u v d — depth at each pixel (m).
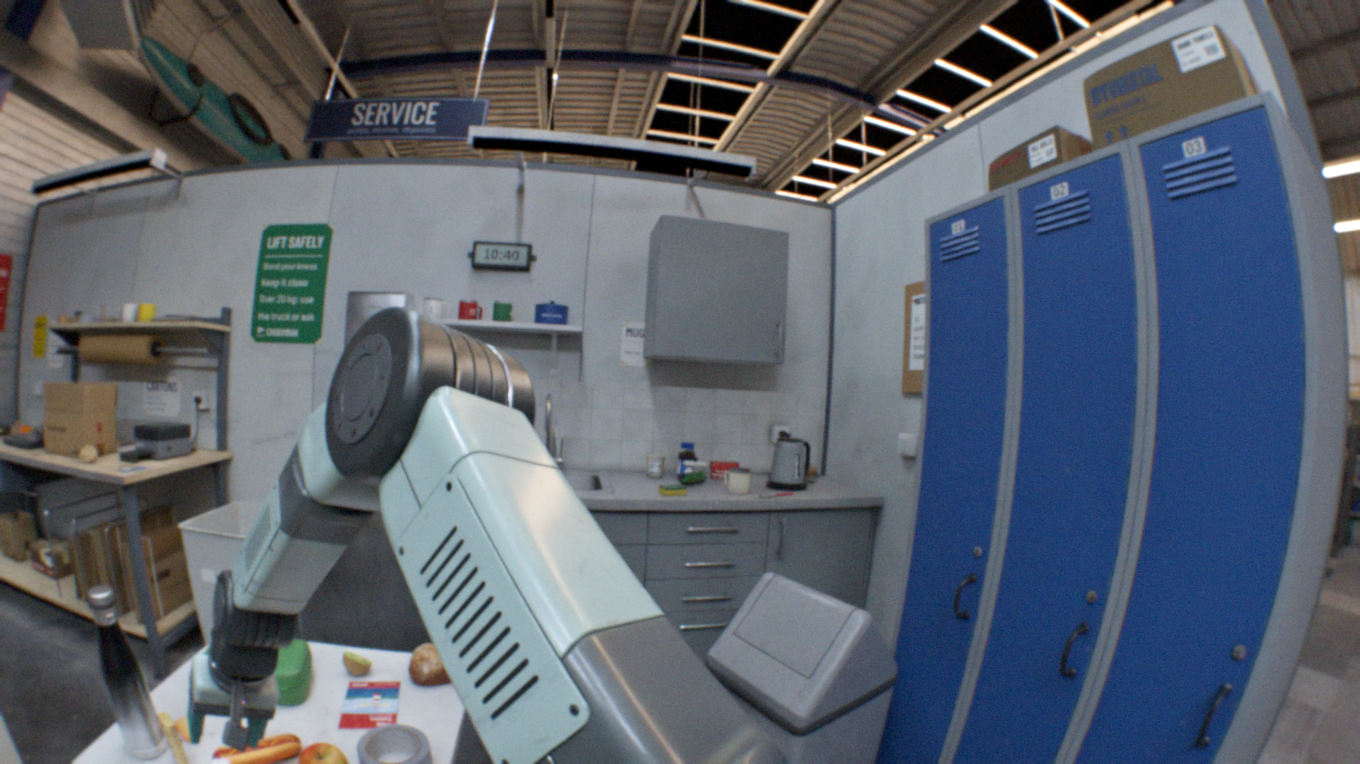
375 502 0.303
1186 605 0.477
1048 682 0.706
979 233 0.979
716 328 2.177
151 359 1.696
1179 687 0.447
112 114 1.931
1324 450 0.335
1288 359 0.349
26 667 0.812
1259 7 0.395
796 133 9.318
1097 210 0.673
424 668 0.804
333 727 0.625
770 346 2.231
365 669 0.785
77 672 1.003
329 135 2.914
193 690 0.321
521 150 1.880
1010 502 0.878
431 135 3.079
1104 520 0.659
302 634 1.569
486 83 7.071
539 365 2.323
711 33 6.096
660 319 2.126
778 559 1.989
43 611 1.193
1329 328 0.337
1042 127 1.208
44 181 1.236
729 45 6.323
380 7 4.762
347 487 0.276
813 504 1.967
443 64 5.914
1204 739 0.365
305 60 4.770
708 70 6.684
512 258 2.240
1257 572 0.369
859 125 8.240
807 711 0.930
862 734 1.055
